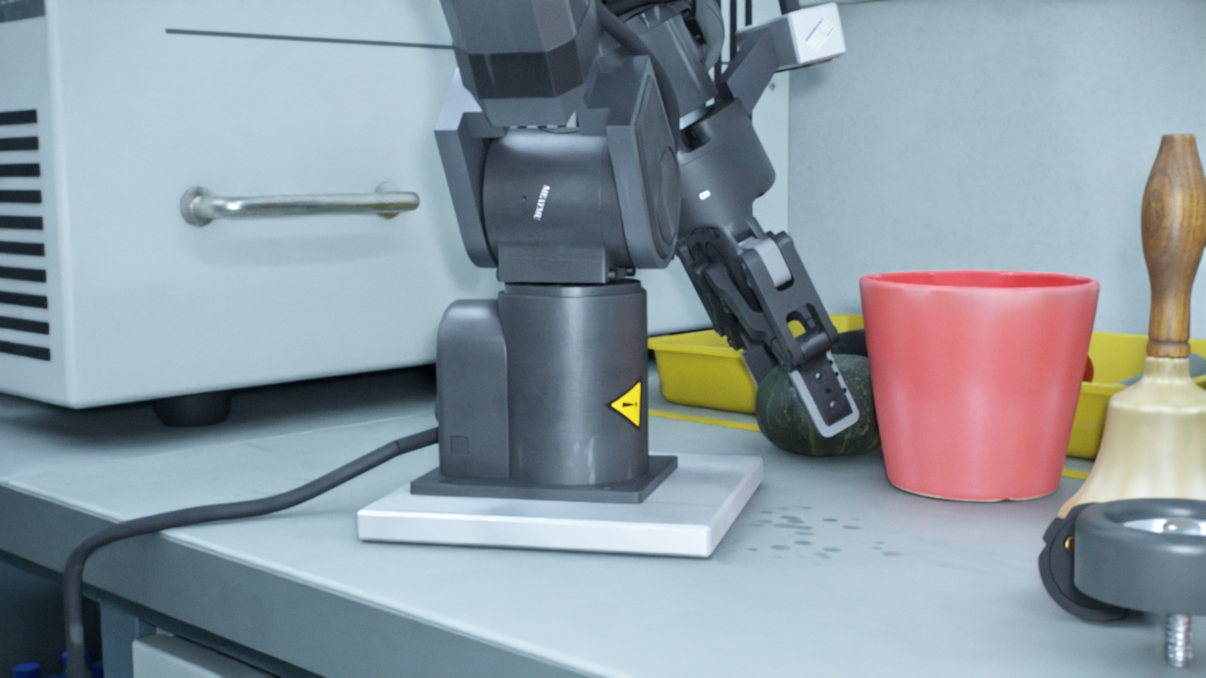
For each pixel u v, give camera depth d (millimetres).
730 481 658
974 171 1202
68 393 805
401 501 627
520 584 549
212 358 860
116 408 967
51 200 796
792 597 529
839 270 1303
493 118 592
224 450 818
